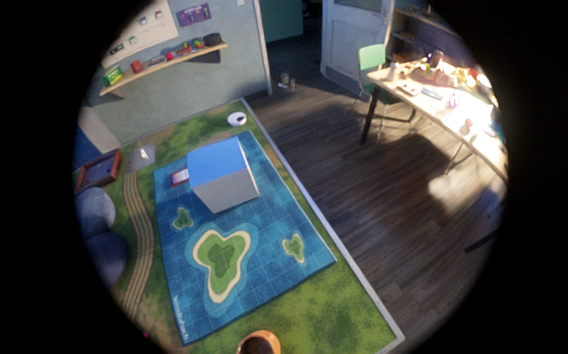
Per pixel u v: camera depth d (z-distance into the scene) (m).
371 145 1.990
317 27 4.747
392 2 1.525
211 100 2.420
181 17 1.626
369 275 1.255
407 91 1.248
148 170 0.790
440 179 1.666
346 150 1.973
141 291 0.493
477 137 0.962
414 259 1.283
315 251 0.538
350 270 0.502
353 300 0.457
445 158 1.809
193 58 1.974
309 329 0.426
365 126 1.804
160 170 0.778
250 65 2.334
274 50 3.854
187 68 2.016
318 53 3.584
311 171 1.842
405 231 1.415
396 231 1.423
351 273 0.497
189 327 0.434
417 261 1.271
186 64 1.982
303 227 0.584
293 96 2.675
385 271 1.259
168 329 0.431
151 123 2.236
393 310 1.105
